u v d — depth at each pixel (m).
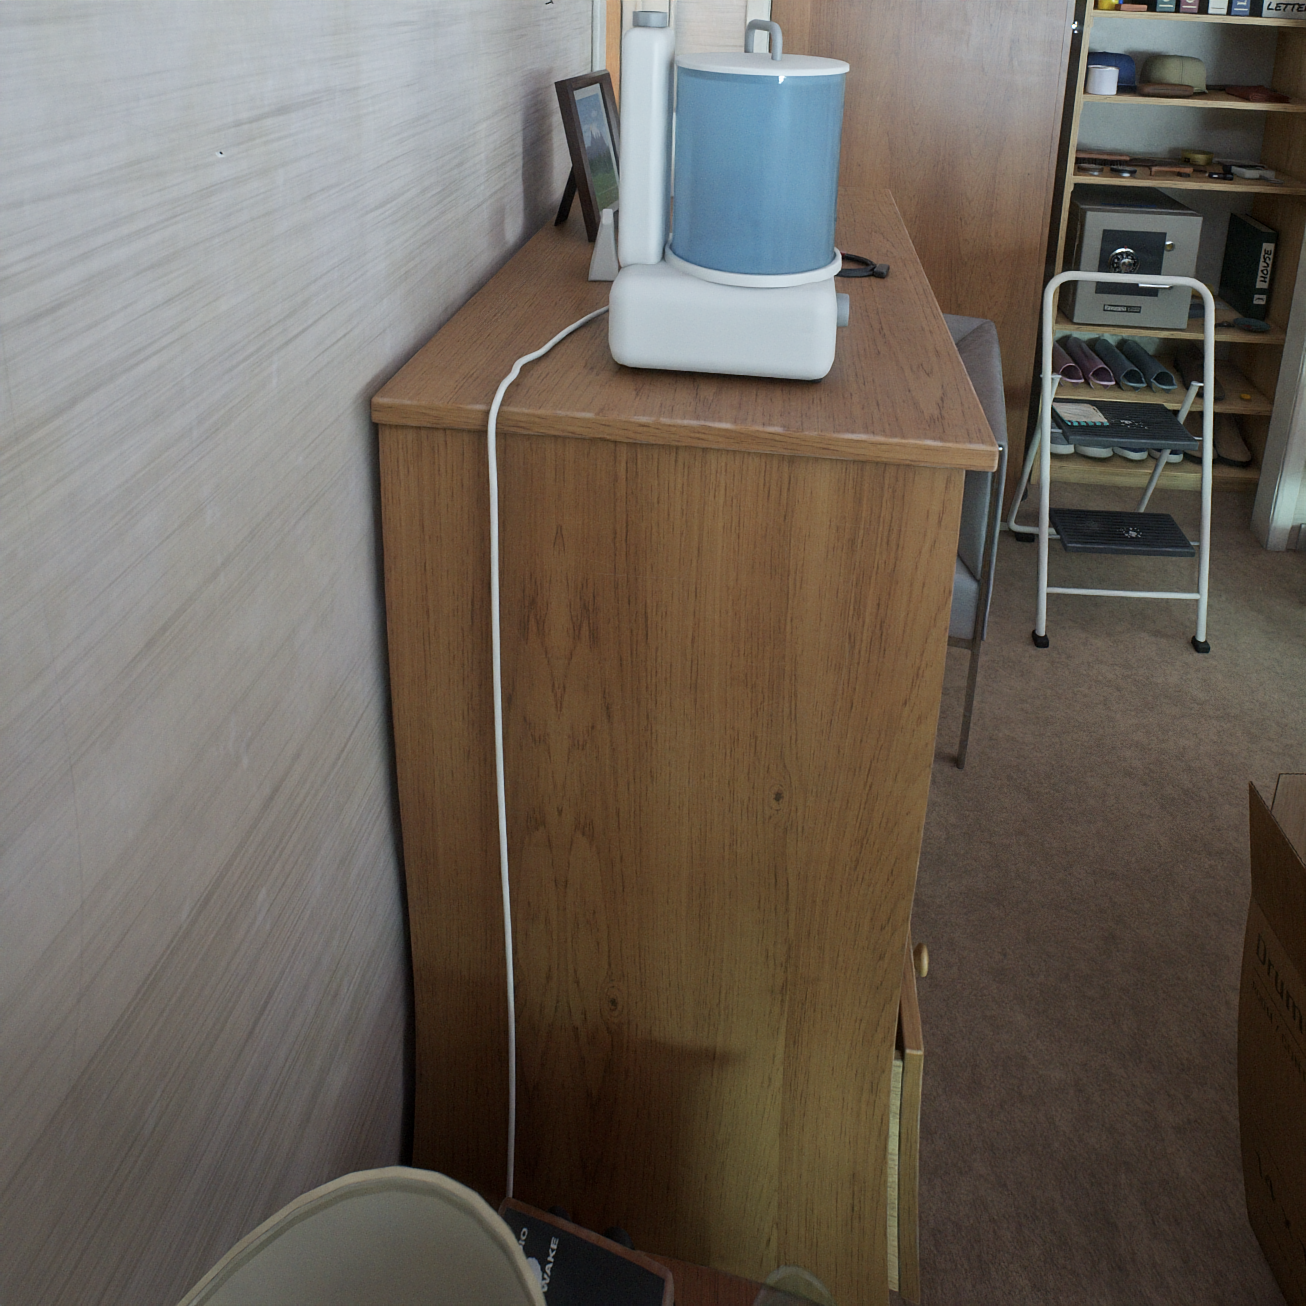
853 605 0.775
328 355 0.723
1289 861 1.107
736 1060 0.891
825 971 0.858
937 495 0.749
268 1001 0.663
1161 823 1.820
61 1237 0.517
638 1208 0.934
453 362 0.834
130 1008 0.520
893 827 0.817
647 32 0.800
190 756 0.558
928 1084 1.371
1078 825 1.818
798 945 0.854
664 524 0.776
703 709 0.809
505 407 0.755
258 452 0.631
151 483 0.519
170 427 0.535
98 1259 0.548
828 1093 0.888
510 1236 0.324
